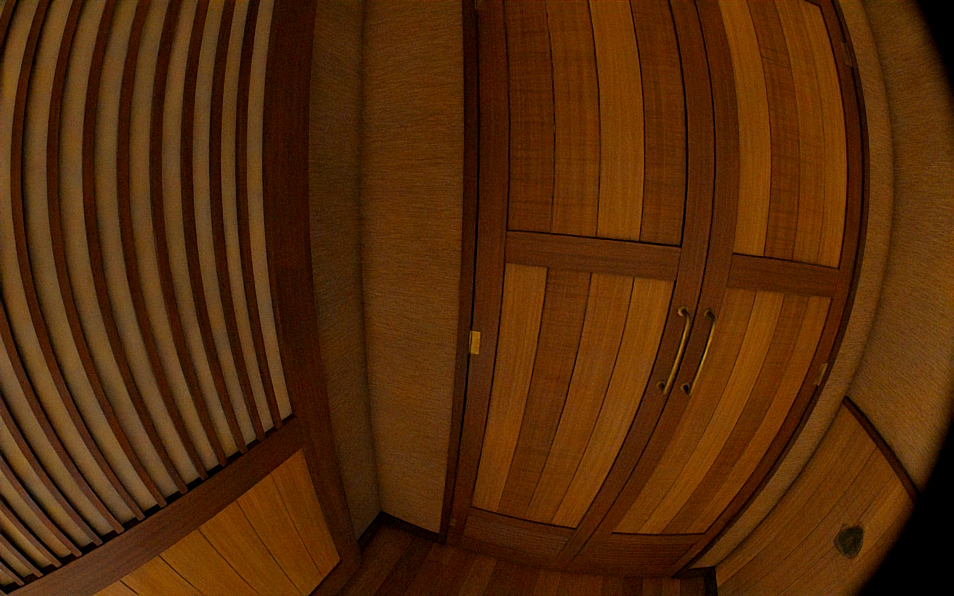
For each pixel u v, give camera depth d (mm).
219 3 323
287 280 532
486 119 618
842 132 219
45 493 121
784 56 271
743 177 399
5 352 128
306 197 554
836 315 279
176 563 260
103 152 241
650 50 439
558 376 653
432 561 857
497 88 593
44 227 183
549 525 718
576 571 695
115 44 212
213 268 411
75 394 208
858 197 215
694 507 496
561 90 544
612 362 591
